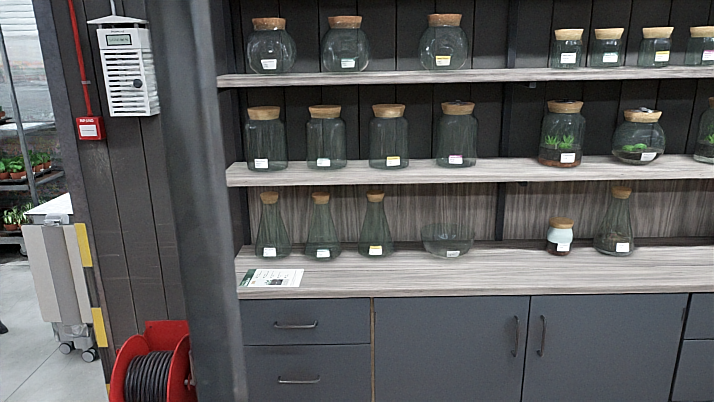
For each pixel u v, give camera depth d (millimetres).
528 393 1851
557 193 2077
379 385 1845
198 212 278
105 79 1848
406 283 1764
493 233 2131
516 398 1857
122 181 2095
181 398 2056
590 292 1725
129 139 2043
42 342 3102
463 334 1780
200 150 268
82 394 2622
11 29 7367
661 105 1989
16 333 3208
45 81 4511
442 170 1820
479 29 1909
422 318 1762
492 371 1824
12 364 2888
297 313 1759
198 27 251
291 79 1662
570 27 1906
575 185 2066
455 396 1857
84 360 2889
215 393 313
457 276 1809
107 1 1889
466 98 1986
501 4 1883
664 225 2115
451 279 1787
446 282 1765
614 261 1905
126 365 2054
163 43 252
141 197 2115
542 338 1741
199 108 261
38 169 4428
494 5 1884
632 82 1964
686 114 1999
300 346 1798
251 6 1891
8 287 3842
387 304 1747
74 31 1901
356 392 1854
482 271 1845
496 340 1786
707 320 1757
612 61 1729
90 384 2700
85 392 2637
